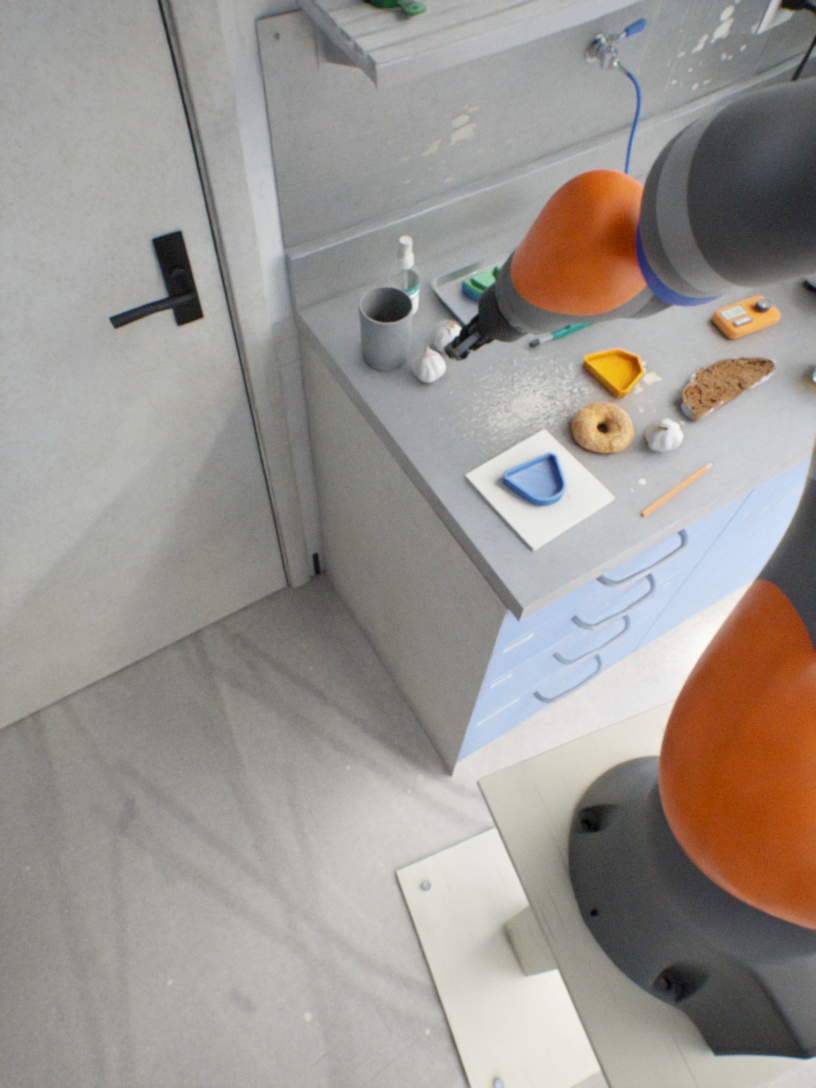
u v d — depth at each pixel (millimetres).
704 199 561
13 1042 1469
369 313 1150
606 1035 751
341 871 1625
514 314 857
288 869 1623
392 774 1734
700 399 1145
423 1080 1452
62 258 987
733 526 1356
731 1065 747
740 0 1302
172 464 1384
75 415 1184
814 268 570
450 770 1722
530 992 1518
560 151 1324
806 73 1506
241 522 1638
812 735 447
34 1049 1463
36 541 1348
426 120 1121
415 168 1174
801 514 493
